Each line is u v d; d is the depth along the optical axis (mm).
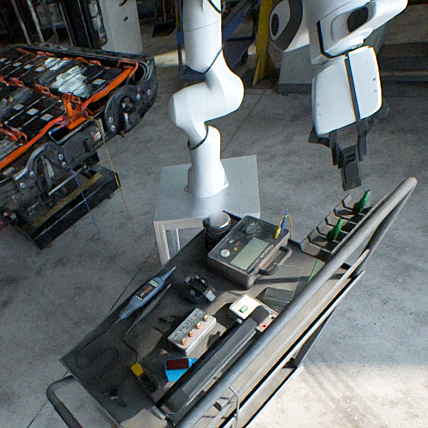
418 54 2420
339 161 584
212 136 1102
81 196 2458
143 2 4241
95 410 1735
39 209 2876
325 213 2049
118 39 3706
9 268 2546
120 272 2224
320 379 1533
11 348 2109
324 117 560
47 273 2405
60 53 2314
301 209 2116
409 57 2395
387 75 2412
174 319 922
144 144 3009
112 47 3693
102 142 1705
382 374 1477
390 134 2275
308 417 1460
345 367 1533
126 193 2680
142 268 2193
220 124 2870
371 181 2093
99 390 858
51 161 1562
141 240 2339
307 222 2047
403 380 1443
